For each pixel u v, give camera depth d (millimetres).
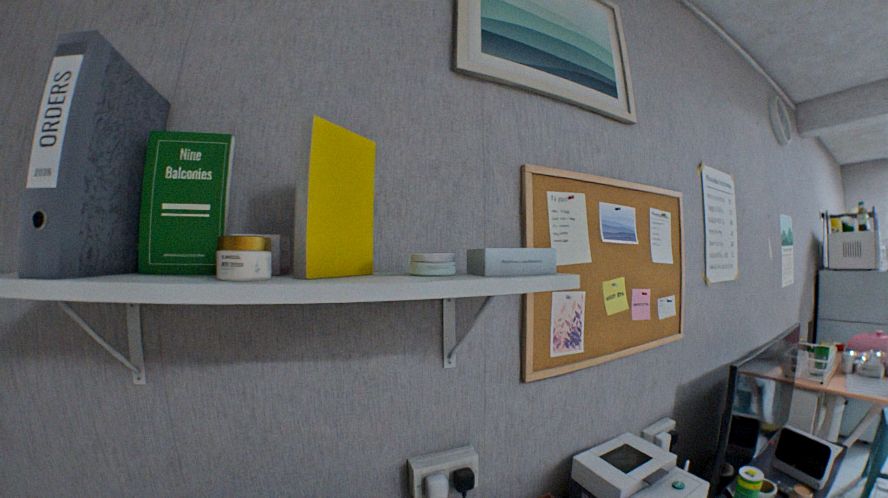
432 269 387
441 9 563
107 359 322
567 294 636
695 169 900
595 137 709
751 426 733
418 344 522
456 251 557
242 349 412
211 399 386
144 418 338
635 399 742
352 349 479
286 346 439
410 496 500
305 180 321
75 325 303
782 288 1275
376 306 498
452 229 555
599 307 676
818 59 1117
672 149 847
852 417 1267
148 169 298
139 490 316
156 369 354
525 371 588
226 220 353
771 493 612
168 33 366
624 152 750
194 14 382
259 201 432
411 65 535
